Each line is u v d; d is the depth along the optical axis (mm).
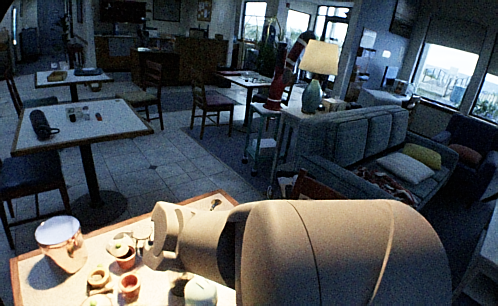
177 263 248
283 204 94
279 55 2222
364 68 3696
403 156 2147
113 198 1973
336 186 1667
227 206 965
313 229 81
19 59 6459
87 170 1681
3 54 4752
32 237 1511
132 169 2434
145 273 660
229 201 996
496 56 3438
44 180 1366
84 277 612
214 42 5781
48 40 7906
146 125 1556
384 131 2248
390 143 2472
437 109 4310
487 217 2489
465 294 1560
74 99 2637
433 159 2261
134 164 2520
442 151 2490
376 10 3288
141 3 6149
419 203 1780
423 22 4149
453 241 2077
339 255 76
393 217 90
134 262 676
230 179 2516
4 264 1267
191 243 215
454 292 1476
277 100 2384
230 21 5751
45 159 1516
